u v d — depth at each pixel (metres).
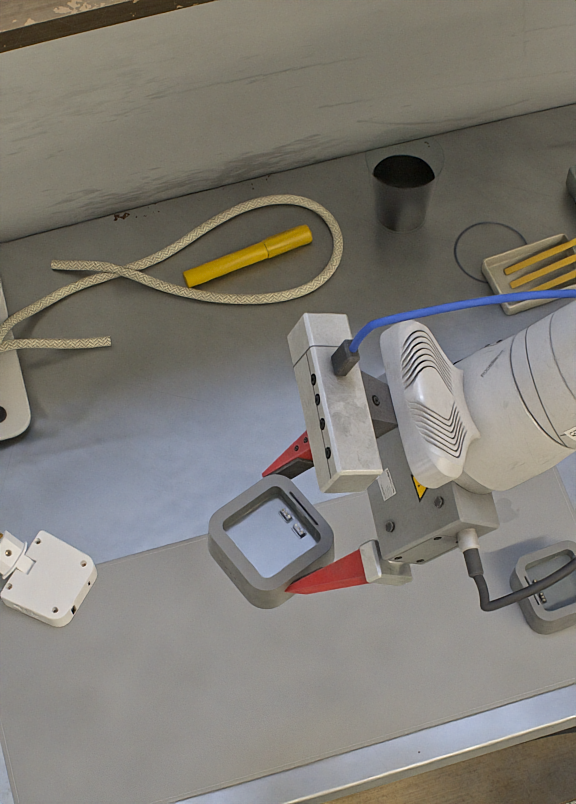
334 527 1.232
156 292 1.343
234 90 1.281
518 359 0.720
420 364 0.720
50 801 1.131
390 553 0.788
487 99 1.398
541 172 1.399
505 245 1.361
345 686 1.170
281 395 1.293
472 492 0.772
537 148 1.412
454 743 1.152
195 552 1.224
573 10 1.311
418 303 1.333
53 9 0.879
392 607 1.199
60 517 1.244
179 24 1.185
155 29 1.182
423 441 0.706
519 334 0.735
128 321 1.330
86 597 1.207
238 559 0.851
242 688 1.171
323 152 1.401
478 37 1.310
